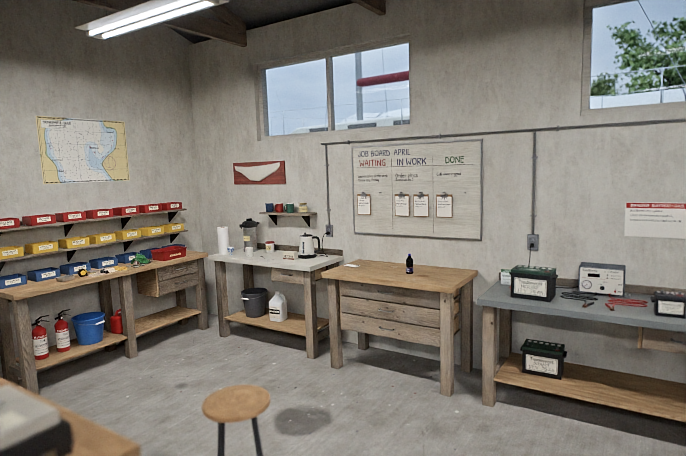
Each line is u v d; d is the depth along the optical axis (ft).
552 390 10.166
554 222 11.456
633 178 10.453
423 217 13.253
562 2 10.776
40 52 13.381
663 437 9.536
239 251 16.380
